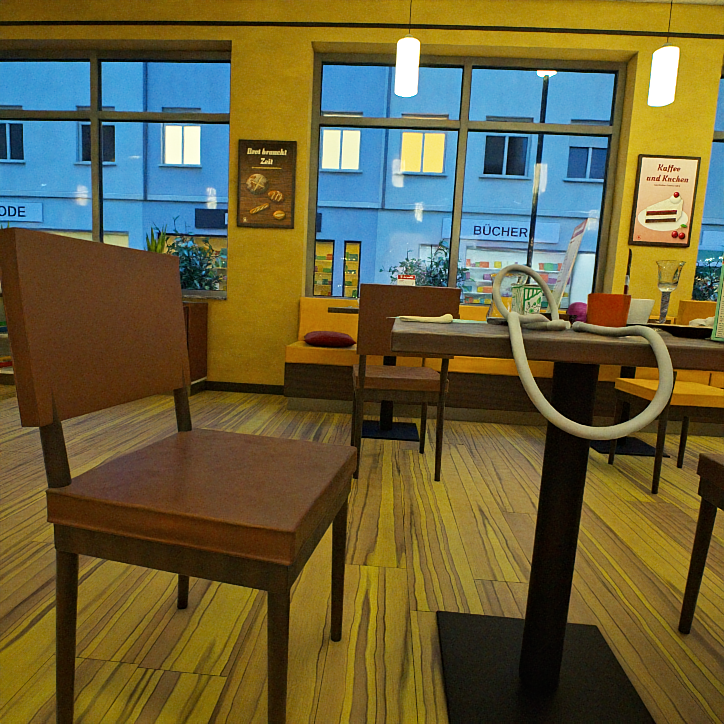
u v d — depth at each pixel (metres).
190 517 0.683
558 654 0.943
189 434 1.074
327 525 0.872
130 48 3.714
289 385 3.301
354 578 1.343
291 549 0.658
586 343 0.553
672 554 1.563
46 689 0.906
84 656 0.996
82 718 0.849
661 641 1.134
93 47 3.718
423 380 2.079
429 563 1.442
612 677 0.997
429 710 0.910
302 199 3.662
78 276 0.801
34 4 3.585
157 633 1.079
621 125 3.588
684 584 1.386
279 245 3.721
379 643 1.087
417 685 0.970
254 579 0.681
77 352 0.792
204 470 0.857
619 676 1.001
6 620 1.089
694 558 1.141
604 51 3.412
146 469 0.847
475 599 1.272
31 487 1.831
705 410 2.066
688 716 0.917
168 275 1.052
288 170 3.618
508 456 2.548
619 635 1.150
